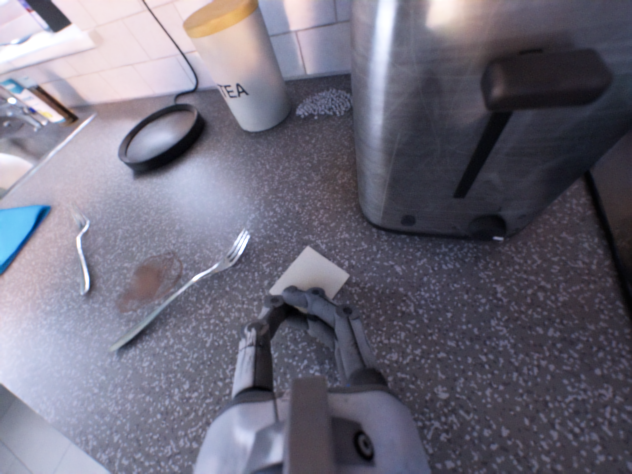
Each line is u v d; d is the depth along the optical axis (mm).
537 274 183
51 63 584
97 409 214
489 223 164
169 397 204
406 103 112
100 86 611
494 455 140
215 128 426
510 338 167
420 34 90
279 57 421
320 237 250
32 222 397
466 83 98
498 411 149
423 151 132
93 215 379
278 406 87
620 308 160
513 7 77
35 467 1047
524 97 74
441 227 193
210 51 282
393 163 147
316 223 261
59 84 648
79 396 224
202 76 501
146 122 474
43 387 239
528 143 113
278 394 96
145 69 524
